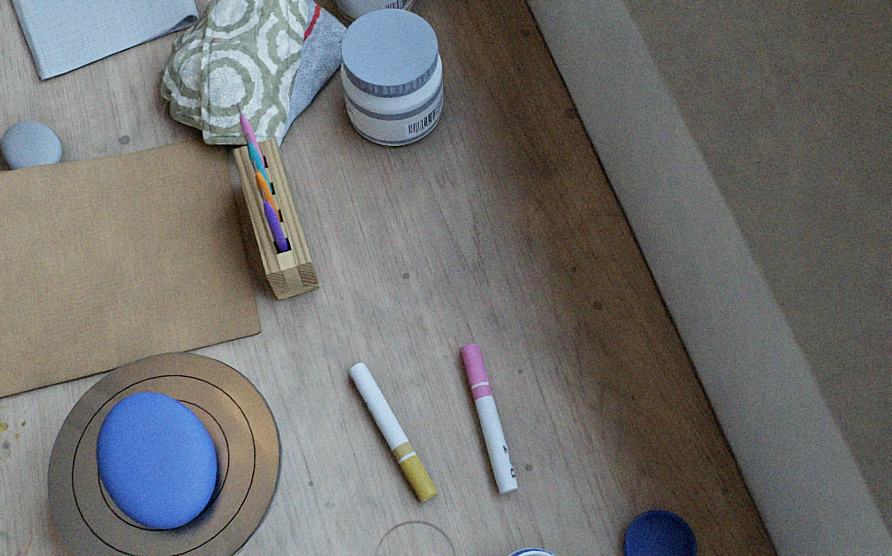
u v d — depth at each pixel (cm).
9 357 79.4
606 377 78.5
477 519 73.8
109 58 92.6
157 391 70.8
